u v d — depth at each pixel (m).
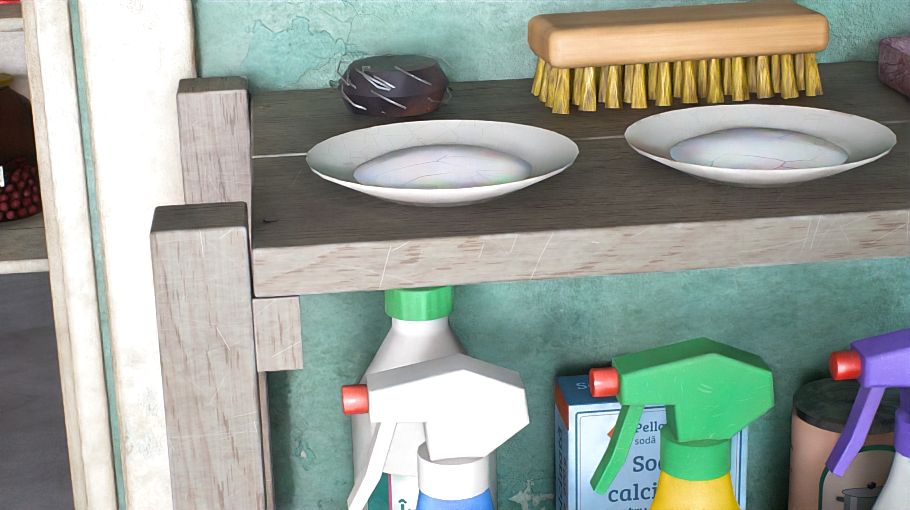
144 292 1.007
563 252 0.704
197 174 0.946
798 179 0.740
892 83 0.927
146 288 1.006
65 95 0.979
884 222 0.717
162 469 1.044
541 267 0.705
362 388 0.785
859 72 0.982
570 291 1.055
